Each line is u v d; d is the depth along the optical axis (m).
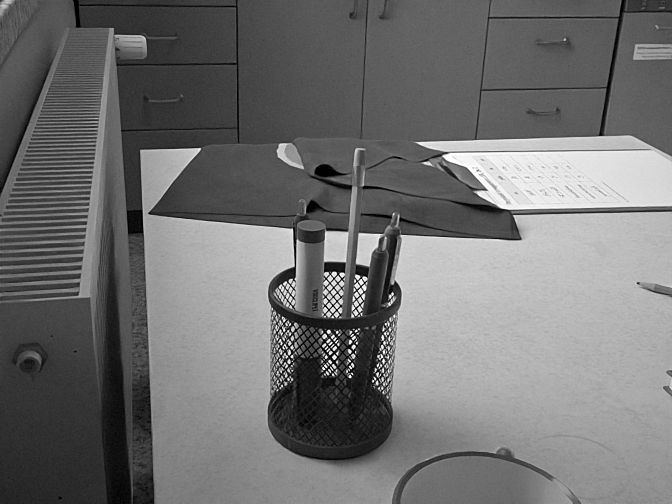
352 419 0.539
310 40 2.620
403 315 0.704
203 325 0.676
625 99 2.950
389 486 0.504
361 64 2.684
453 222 0.884
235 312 0.698
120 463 0.987
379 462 0.525
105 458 0.724
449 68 2.753
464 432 0.557
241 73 2.614
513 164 1.086
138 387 1.965
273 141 2.721
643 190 1.008
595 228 0.900
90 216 0.773
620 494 0.506
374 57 2.685
